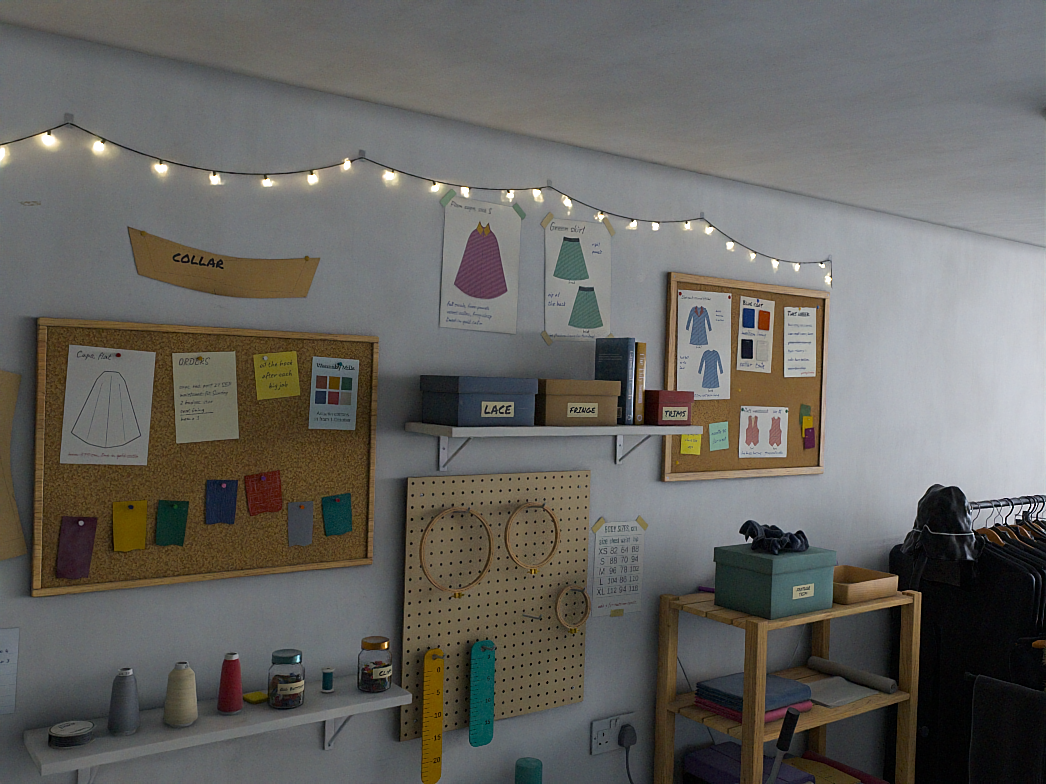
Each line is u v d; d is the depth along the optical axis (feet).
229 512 6.101
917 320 10.645
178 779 6.019
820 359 9.607
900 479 10.546
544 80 6.048
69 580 5.570
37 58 5.431
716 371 8.715
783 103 6.381
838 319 9.812
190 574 5.981
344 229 6.569
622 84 6.081
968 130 6.899
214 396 6.031
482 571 7.116
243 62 5.877
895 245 10.358
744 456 8.977
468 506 7.138
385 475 6.811
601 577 8.028
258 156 6.200
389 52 5.613
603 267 7.935
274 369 6.254
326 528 6.499
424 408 6.799
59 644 5.592
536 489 7.505
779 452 9.271
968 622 9.605
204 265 6.011
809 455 9.551
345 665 6.673
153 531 5.840
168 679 5.627
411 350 6.904
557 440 7.713
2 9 5.120
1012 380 11.900
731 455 8.880
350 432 6.591
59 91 5.503
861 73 5.727
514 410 6.753
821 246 9.614
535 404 7.048
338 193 6.534
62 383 5.517
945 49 5.283
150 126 5.802
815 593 8.034
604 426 7.161
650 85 6.083
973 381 11.368
